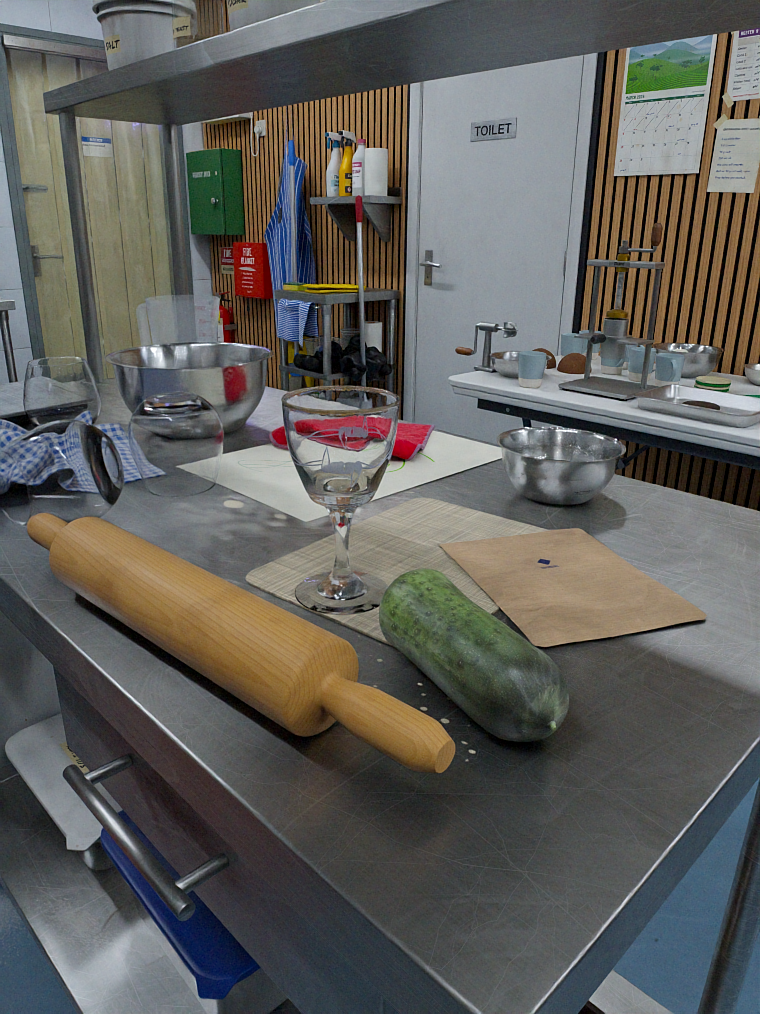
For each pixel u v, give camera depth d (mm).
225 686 407
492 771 370
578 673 453
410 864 314
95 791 504
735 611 529
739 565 603
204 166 3985
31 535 579
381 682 443
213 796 370
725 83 2199
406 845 324
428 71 822
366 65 795
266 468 831
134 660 462
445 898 298
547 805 348
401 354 3455
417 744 336
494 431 3172
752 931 777
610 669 457
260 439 950
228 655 397
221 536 650
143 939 1016
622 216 2546
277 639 387
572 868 313
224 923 486
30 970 1194
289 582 560
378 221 3248
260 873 352
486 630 401
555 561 597
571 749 386
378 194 3138
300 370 3314
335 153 3282
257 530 664
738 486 2483
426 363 3360
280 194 3613
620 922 297
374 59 767
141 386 896
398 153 3177
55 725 1301
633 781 363
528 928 285
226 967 821
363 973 303
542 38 672
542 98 2641
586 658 469
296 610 525
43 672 1460
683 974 1200
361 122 3292
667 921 1296
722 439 1659
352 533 652
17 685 1429
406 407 3497
